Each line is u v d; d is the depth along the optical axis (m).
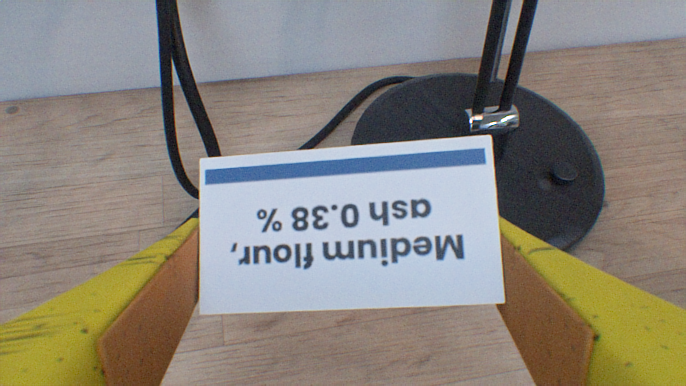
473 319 0.323
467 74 0.427
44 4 0.365
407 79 0.438
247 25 0.407
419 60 0.466
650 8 0.471
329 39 0.431
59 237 0.342
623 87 0.452
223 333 0.310
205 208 0.156
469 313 0.325
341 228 0.149
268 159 0.156
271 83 0.434
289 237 0.151
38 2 0.363
